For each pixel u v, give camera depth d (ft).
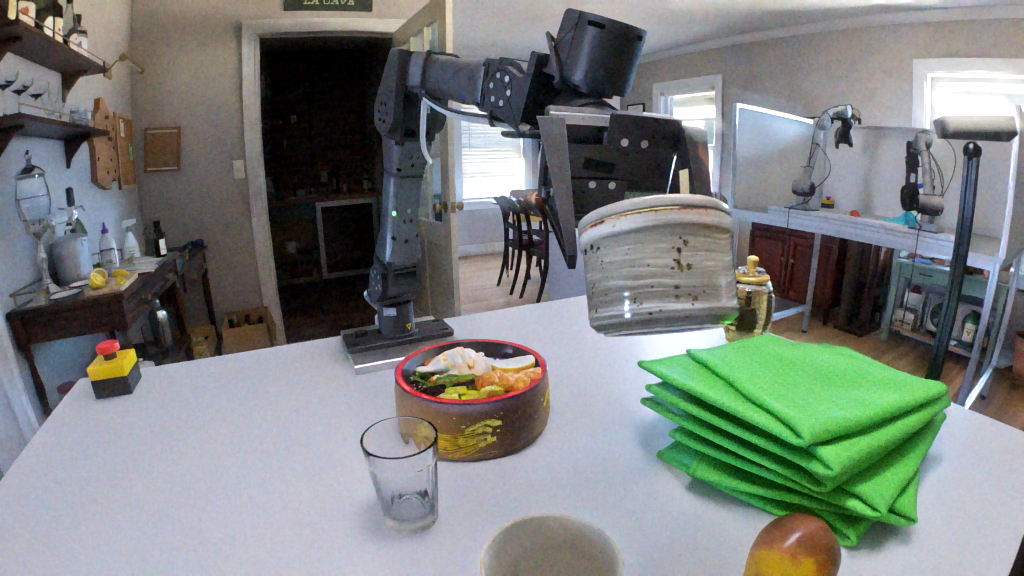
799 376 1.493
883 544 1.053
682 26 12.347
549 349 2.583
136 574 0.943
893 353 8.743
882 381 1.385
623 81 1.190
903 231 5.246
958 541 0.980
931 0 6.907
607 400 2.018
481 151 18.361
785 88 11.749
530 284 14.646
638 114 1.002
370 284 2.470
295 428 1.770
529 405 1.642
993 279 4.190
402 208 2.216
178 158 7.582
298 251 14.124
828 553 0.859
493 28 13.210
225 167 8.155
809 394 1.325
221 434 1.684
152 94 7.058
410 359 1.884
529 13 11.766
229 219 8.451
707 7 10.424
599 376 2.249
